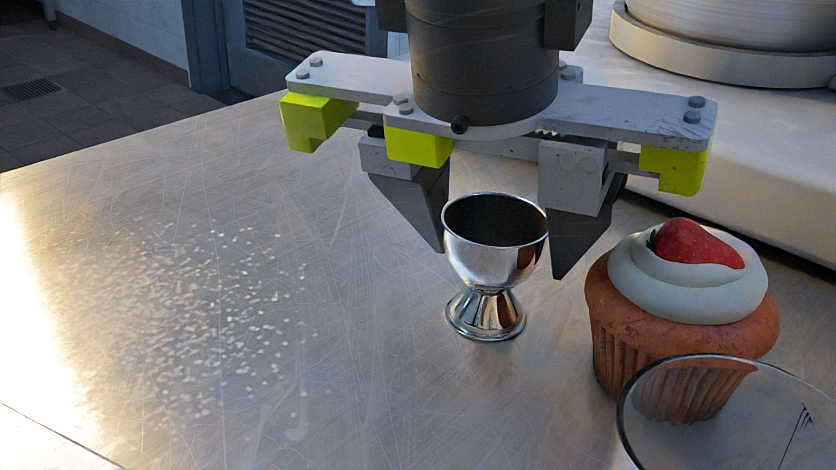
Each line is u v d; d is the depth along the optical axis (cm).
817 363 34.1
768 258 41.5
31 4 383.9
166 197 44.8
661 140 25.1
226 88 304.9
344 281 38.1
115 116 277.8
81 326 34.3
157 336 33.9
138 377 31.6
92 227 41.6
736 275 28.2
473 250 31.7
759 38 46.1
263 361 32.8
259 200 44.9
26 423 27.7
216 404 30.5
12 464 26.1
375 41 219.2
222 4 288.5
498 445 29.2
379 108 57.9
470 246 31.7
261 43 357.9
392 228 42.7
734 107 44.4
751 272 28.8
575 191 27.3
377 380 32.0
